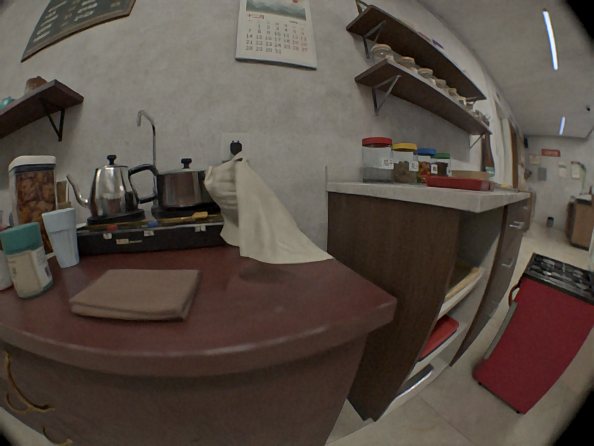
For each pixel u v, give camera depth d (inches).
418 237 13.38
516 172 81.63
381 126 28.11
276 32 20.02
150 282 7.28
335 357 7.00
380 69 20.35
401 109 29.09
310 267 9.85
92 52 12.66
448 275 10.60
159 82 17.67
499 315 27.81
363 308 6.14
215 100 20.37
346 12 22.67
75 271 7.54
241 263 10.55
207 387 5.39
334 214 25.66
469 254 20.27
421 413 15.16
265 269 9.75
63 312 4.11
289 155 24.33
